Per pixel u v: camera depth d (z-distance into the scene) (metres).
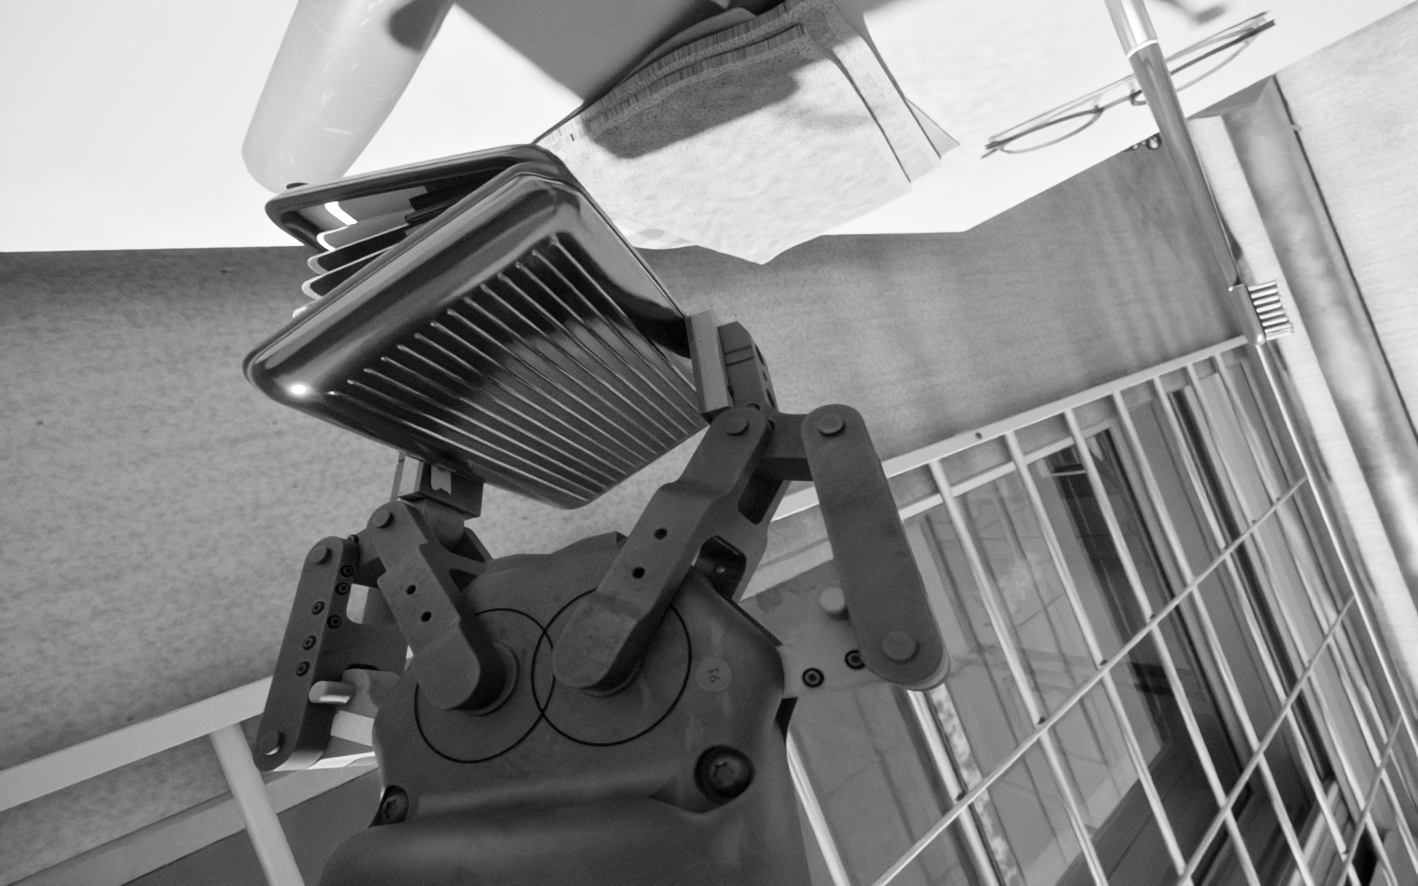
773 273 0.525
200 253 0.311
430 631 0.117
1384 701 1.132
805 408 0.511
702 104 0.240
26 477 0.262
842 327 0.557
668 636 0.105
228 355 0.309
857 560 0.099
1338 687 1.140
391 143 0.234
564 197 0.105
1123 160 1.006
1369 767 1.141
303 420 0.320
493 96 0.223
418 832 0.080
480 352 0.120
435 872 0.073
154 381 0.291
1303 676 0.909
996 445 0.646
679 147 0.269
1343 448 1.169
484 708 0.110
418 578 0.126
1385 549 1.167
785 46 0.205
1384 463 1.071
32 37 0.154
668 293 0.142
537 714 0.107
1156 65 0.234
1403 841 1.117
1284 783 1.242
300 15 0.157
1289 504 1.112
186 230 0.254
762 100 0.249
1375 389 1.056
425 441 0.133
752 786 0.089
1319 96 1.054
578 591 0.117
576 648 0.101
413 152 0.243
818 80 0.247
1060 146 0.437
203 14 0.161
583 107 0.240
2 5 0.145
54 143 0.190
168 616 0.276
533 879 0.071
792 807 0.097
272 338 0.106
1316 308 1.076
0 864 0.236
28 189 0.206
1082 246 0.857
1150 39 0.233
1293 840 0.793
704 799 0.090
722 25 0.204
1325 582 1.107
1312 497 1.157
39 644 0.254
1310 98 1.063
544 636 0.114
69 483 0.268
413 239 0.104
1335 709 1.154
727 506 0.116
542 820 0.077
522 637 0.116
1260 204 1.099
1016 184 0.499
